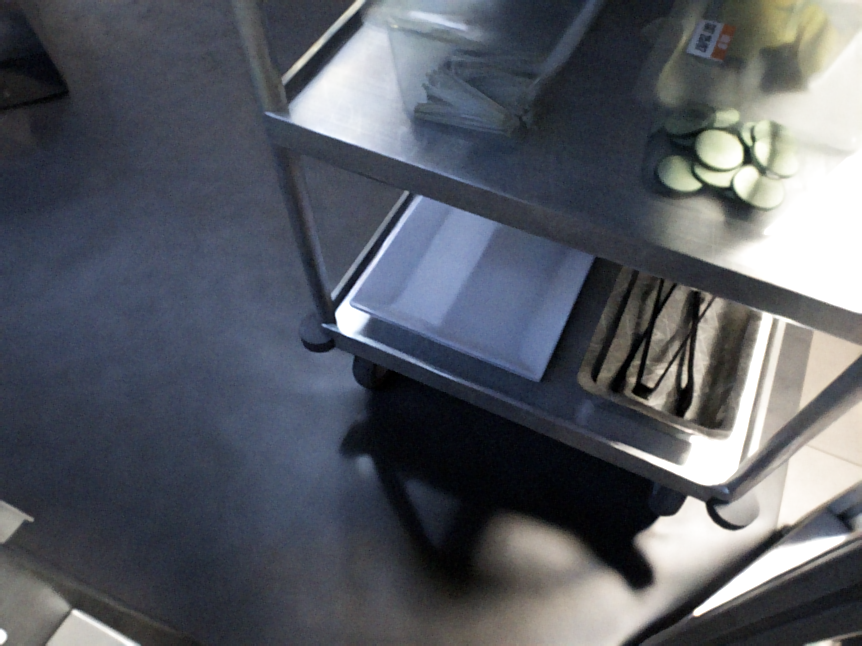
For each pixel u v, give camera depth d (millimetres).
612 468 939
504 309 850
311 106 581
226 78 1434
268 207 1221
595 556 870
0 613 430
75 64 1455
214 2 1598
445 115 557
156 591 843
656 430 766
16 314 1081
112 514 898
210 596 840
